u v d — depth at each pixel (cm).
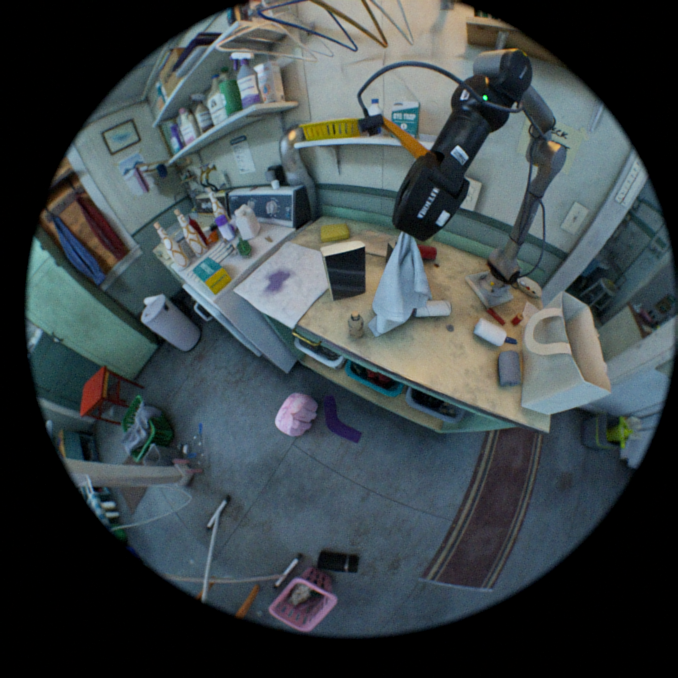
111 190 71.5
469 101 12.6
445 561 47.1
